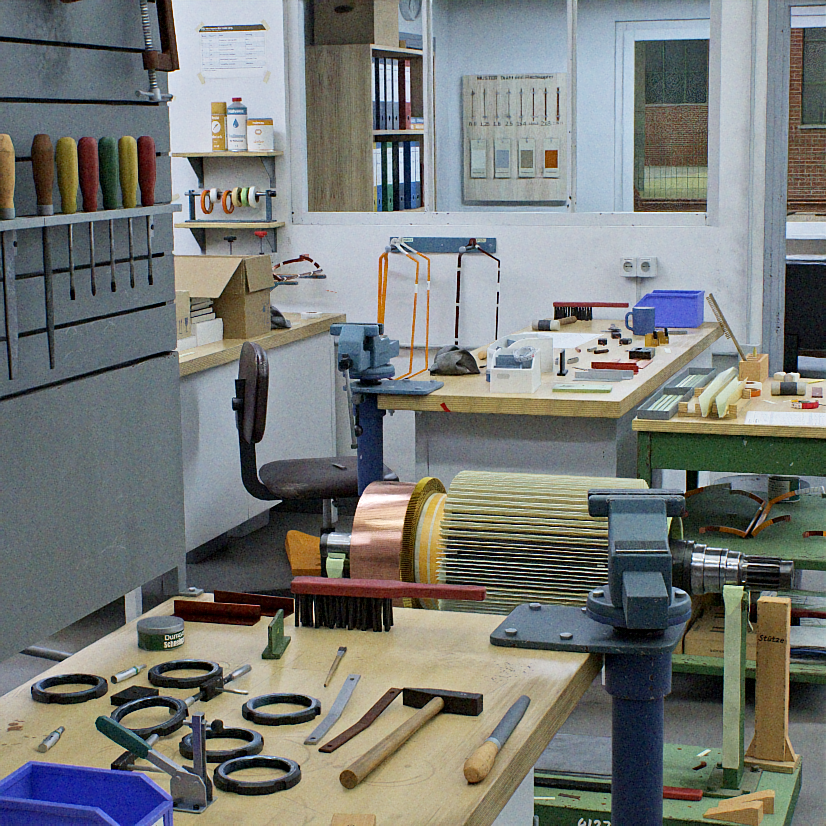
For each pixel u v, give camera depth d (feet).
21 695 7.497
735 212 21.548
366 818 5.908
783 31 21.018
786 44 21.035
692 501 17.579
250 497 20.652
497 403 15.735
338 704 7.228
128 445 8.465
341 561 13.448
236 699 7.406
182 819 6.117
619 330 20.543
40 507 7.687
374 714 7.113
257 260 20.545
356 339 15.780
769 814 12.382
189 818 6.125
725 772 12.764
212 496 19.618
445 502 12.891
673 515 8.308
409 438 23.342
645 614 7.538
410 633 8.346
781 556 15.283
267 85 23.181
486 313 22.739
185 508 18.955
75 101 8.034
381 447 16.393
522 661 7.884
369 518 13.079
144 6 8.186
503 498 12.806
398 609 8.768
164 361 8.806
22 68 7.409
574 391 15.913
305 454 22.301
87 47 8.122
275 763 6.595
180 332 19.463
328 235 23.247
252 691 7.510
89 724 7.116
